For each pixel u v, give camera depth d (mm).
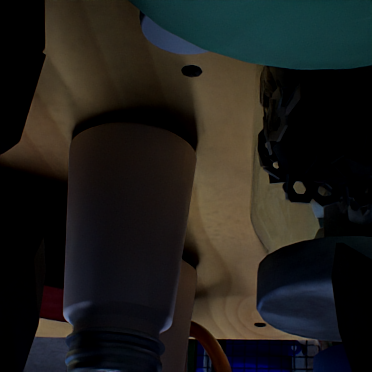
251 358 2452
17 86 305
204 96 389
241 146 424
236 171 446
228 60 364
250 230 507
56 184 471
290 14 260
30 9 324
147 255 382
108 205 387
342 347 391
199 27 268
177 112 401
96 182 393
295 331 333
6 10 316
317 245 296
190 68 369
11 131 296
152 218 388
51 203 465
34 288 198
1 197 455
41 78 384
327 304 306
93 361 367
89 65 373
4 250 445
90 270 379
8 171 461
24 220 456
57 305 474
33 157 447
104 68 374
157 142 400
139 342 373
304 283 294
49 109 406
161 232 388
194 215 494
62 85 388
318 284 292
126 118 408
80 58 369
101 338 371
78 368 370
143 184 391
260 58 280
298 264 297
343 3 254
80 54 367
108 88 388
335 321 321
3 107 297
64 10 342
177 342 518
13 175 465
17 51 311
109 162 394
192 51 340
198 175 453
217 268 559
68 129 420
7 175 460
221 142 422
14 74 306
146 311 376
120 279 375
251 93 384
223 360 576
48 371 4120
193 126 411
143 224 385
